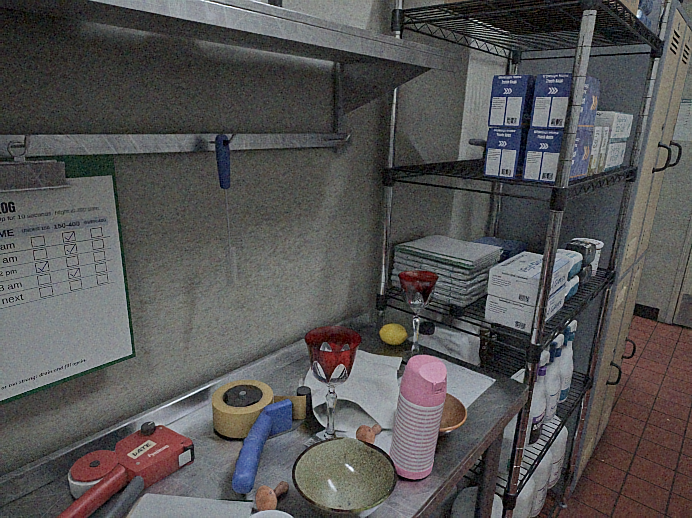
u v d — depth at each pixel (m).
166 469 0.710
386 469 0.669
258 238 0.937
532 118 0.964
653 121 1.470
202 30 0.652
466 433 0.837
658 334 3.388
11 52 0.573
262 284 0.972
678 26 1.451
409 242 1.322
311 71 0.951
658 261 3.546
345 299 1.203
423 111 1.296
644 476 2.003
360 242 1.201
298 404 0.844
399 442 0.716
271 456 0.765
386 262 1.240
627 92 1.466
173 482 0.704
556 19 1.112
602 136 1.160
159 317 0.805
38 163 0.573
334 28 0.622
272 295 1.000
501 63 1.601
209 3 0.482
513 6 1.007
